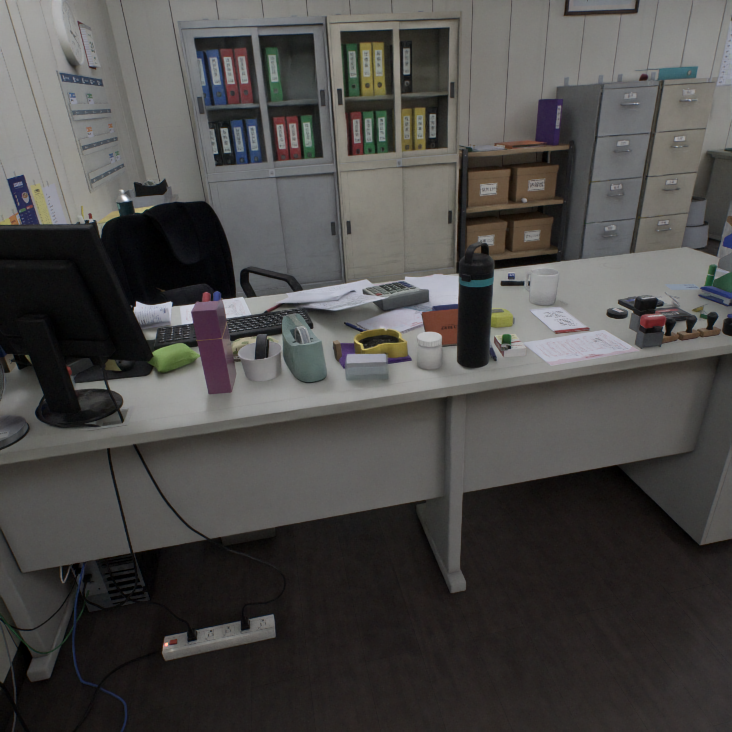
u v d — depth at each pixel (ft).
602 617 4.906
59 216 7.033
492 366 4.220
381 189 12.785
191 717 4.305
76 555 4.435
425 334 4.238
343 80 11.949
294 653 4.754
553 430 4.874
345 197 12.699
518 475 5.031
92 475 4.142
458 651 4.686
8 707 4.374
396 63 11.676
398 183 12.803
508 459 4.919
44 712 4.406
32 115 6.613
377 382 4.088
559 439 4.936
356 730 4.148
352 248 13.269
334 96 11.702
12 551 4.297
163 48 11.934
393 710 4.268
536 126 14.018
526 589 5.225
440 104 13.390
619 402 4.885
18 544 4.279
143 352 3.724
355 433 4.458
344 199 12.715
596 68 13.966
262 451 4.354
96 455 4.075
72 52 8.151
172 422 3.732
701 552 5.512
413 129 12.756
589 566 5.431
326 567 5.606
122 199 7.623
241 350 4.295
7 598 4.326
